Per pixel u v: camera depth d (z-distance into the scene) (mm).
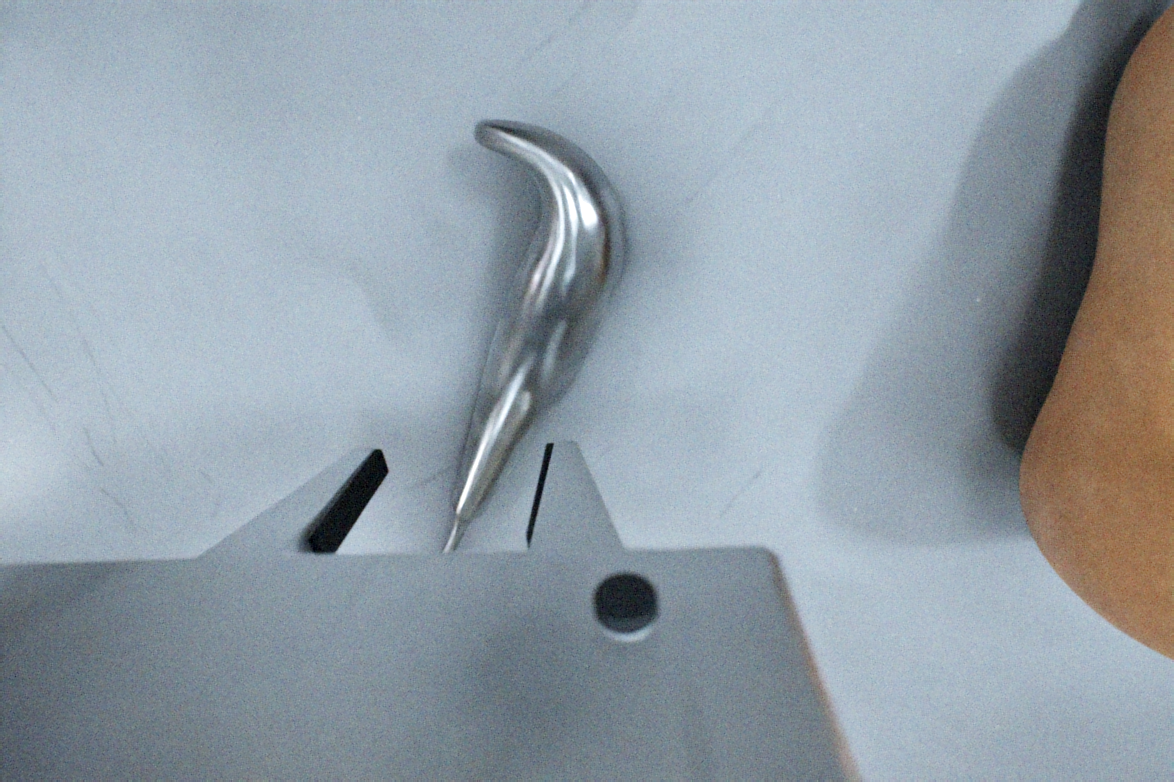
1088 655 147
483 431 125
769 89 102
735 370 127
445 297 131
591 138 110
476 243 124
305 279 134
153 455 169
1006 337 115
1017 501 131
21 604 53
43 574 57
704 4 98
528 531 89
